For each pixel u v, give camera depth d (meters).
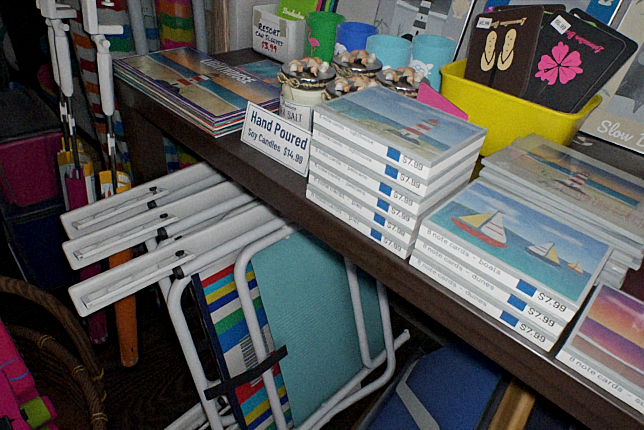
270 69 0.789
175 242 0.712
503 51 0.595
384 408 1.023
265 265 0.823
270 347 0.889
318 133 0.442
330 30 0.762
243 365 0.847
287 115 0.592
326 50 0.782
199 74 0.698
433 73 0.712
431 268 0.405
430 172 0.367
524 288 0.345
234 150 0.567
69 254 0.692
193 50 0.789
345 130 0.414
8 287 0.680
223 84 0.674
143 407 1.044
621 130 0.679
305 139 0.519
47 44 1.867
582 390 0.336
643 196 0.436
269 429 0.922
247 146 0.579
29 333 0.964
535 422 0.685
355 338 1.051
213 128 0.582
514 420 0.527
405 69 0.575
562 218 0.424
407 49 0.669
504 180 0.448
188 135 0.622
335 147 0.433
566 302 0.325
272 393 0.871
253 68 0.785
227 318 0.801
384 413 0.984
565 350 0.339
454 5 0.800
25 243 1.162
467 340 0.400
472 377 0.758
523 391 0.563
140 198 0.795
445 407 0.736
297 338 0.909
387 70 0.592
